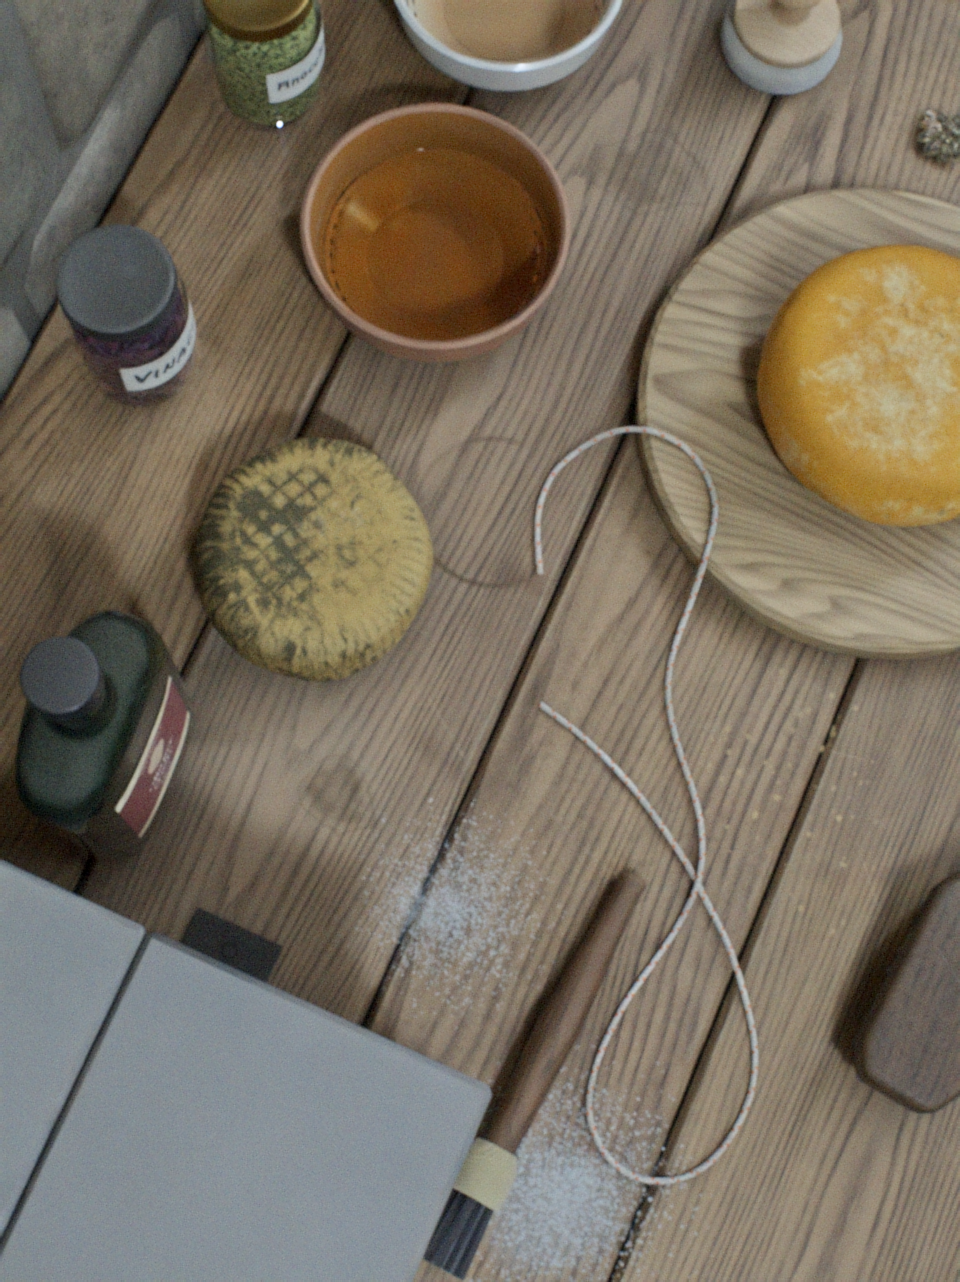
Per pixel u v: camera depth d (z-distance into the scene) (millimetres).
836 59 1119
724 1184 963
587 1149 966
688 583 1046
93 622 876
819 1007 988
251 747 1016
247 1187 746
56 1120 754
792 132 1121
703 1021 985
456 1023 981
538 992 986
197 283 1086
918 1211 961
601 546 1050
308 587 976
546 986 987
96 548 1043
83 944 769
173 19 1088
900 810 1016
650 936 995
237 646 994
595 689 1029
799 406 981
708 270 1069
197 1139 750
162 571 1041
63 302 964
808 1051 982
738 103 1126
